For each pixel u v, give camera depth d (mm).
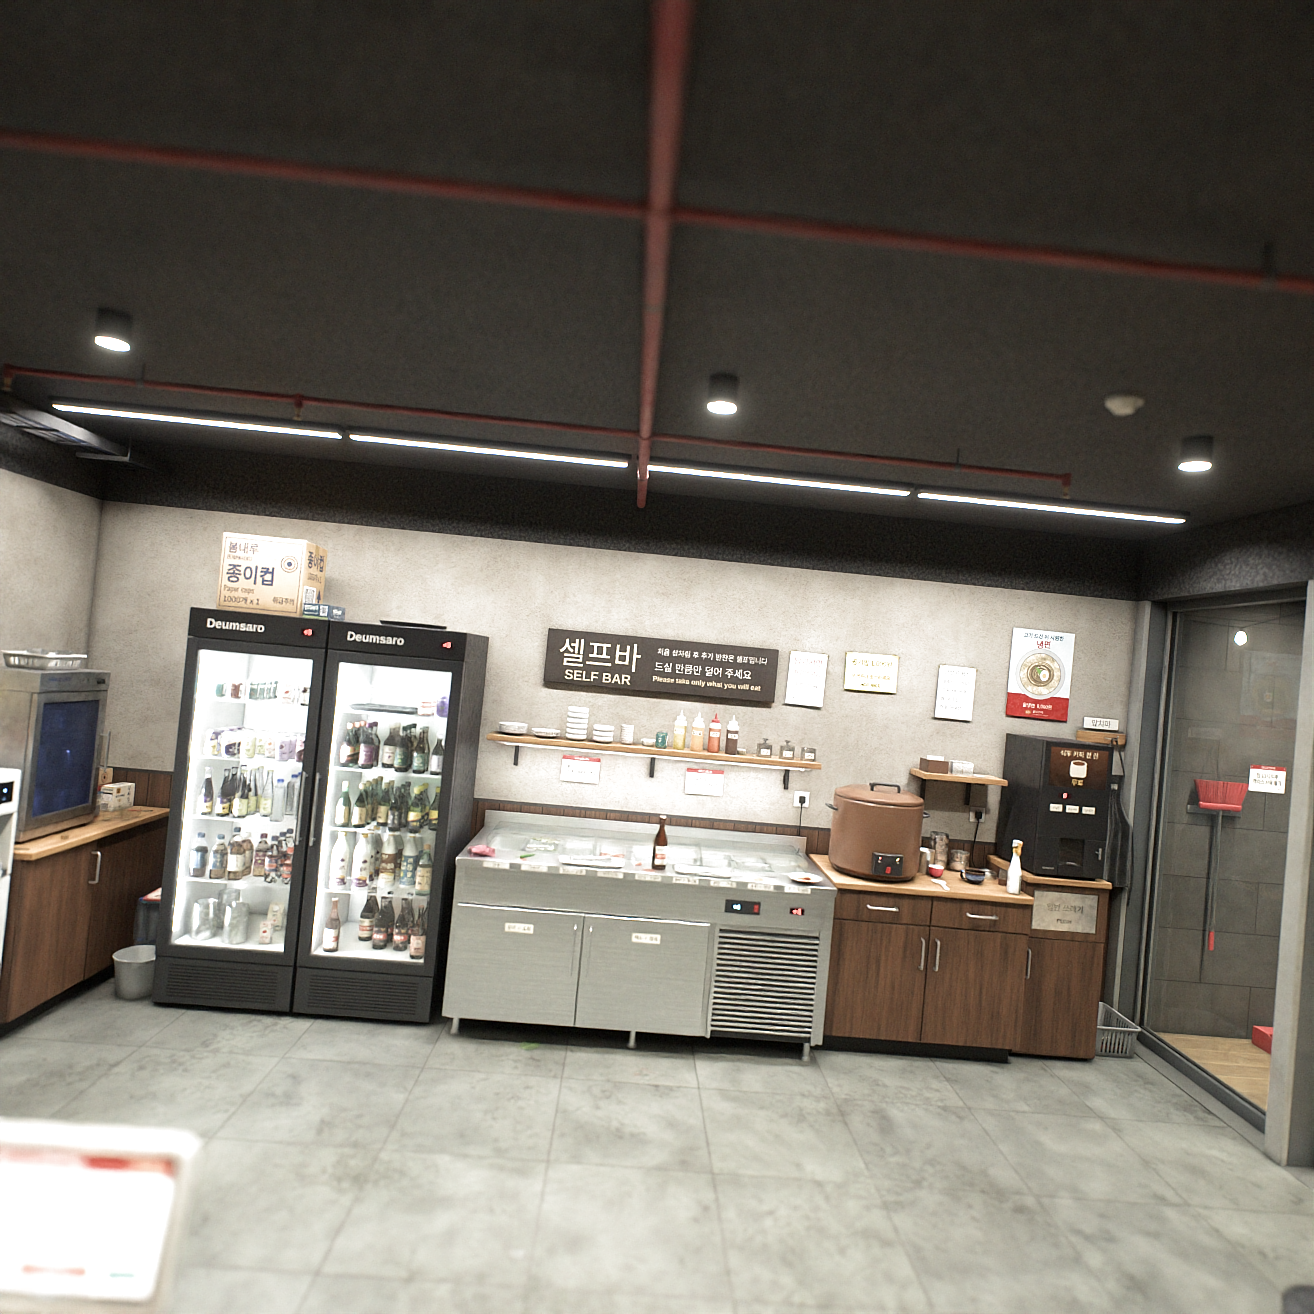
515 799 4581
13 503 3879
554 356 2683
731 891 3882
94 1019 3703
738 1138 3231
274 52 1394
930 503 4277
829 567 4668
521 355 2701
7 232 2157
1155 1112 3754
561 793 4591
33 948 3522
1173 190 1539
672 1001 3840
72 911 3756
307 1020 3883
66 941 3734
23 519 3951
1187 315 2014
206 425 4046
